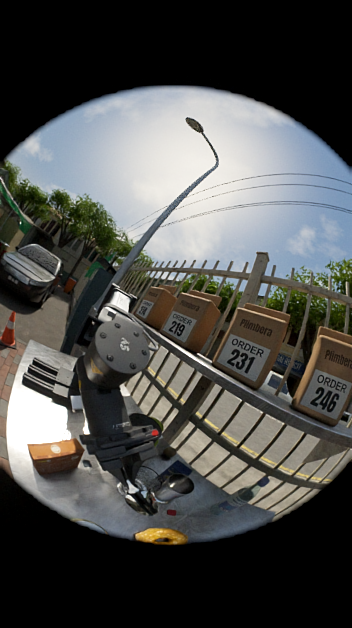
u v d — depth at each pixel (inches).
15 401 7.08
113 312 9.66
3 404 14.40
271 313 14.77
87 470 6.30
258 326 13.53
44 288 95.45
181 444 19.07
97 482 5.34
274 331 12.19
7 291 70.14
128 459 4.10
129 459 4.02
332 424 3.65
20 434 4.13
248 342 13.51
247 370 12.40
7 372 26.41
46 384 13.52
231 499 4.38
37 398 10.78
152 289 30.44
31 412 8.08
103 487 5.01
